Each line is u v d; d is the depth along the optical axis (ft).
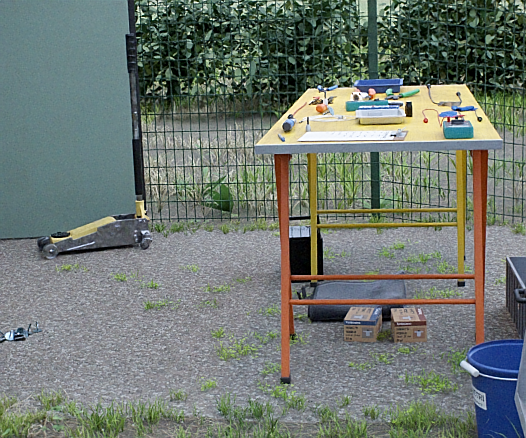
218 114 38.789
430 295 15.430
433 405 11.357
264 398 11.741
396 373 12.347
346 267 17.182
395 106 13.563
